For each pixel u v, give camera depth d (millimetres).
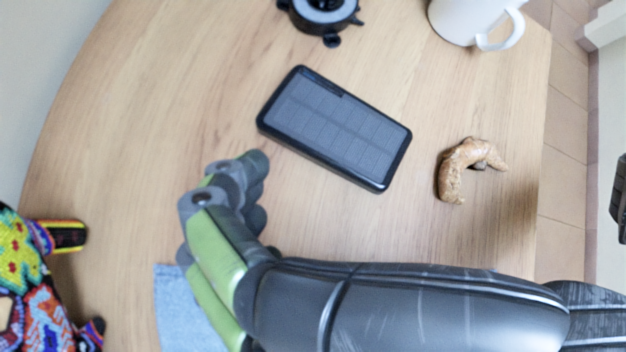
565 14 1755
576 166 1707
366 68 208
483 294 53
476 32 263
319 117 170
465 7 225
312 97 164
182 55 82
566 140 1657
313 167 181
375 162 208
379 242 223
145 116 69
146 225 80
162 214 90
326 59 179
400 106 236
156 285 82
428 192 259
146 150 75
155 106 74
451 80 277
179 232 101
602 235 1652
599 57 1853
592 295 69
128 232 68
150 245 82
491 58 316
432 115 262
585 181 1760
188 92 94
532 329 55
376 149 208
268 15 130
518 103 347
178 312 93
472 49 296
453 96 279
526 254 344
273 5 131
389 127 216
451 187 256
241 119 132
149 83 66
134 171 69
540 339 55
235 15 107
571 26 1794
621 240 274
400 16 227
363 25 193
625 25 1631
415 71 246
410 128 245
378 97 220
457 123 283
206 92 106
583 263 1694
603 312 66
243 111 132
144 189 77
